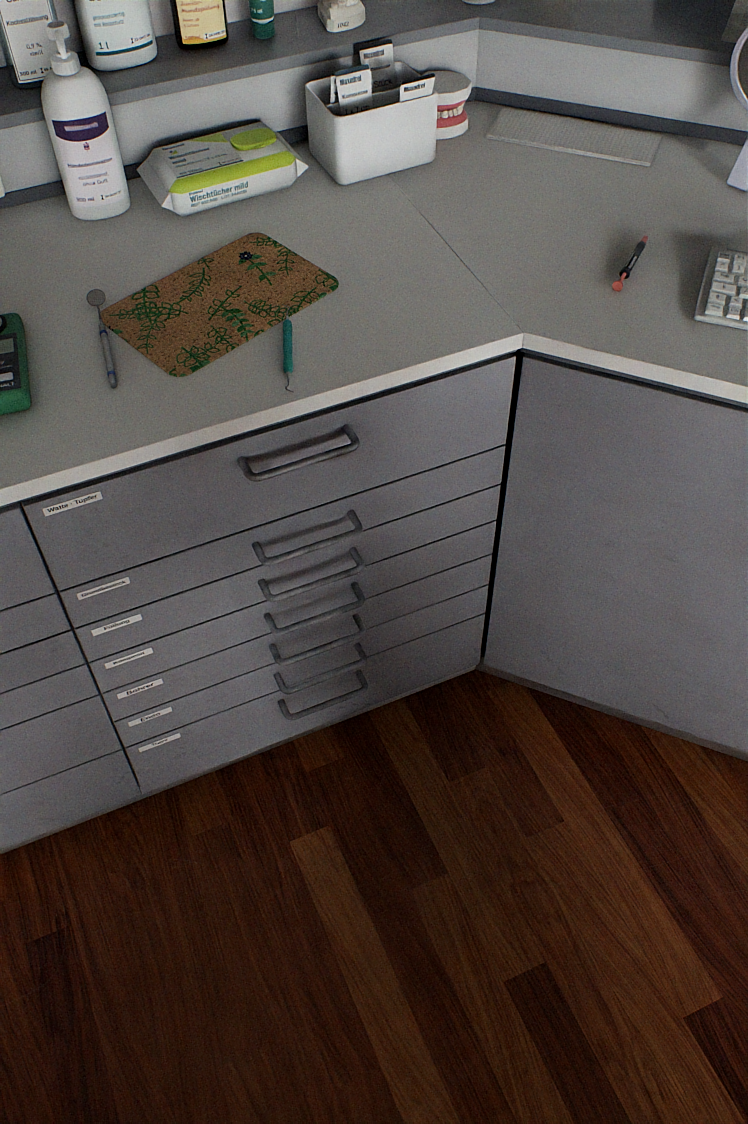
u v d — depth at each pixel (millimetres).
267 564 1212
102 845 1584
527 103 1458
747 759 1659
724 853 1563
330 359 1106
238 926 1500
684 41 1332
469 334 1132
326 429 1141
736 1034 1395
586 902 1516
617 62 1372
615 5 1408
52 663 1236
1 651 1182
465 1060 1378
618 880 1538
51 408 1060
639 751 1679
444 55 1414
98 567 1149
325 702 1508
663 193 1315
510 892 1528
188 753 1514
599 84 1402
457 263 1220
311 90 1333
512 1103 1344
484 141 1408
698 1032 1398
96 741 1393
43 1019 1419
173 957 1472
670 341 1119
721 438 1156
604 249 1235
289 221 1284
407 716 1727
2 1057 1388
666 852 1565
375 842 1582
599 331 1132
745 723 1525
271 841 1585
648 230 1261
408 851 1572
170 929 1498
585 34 1356
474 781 1647
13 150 1264
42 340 1134
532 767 1662
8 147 1259
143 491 1093
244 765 1671
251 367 1099
